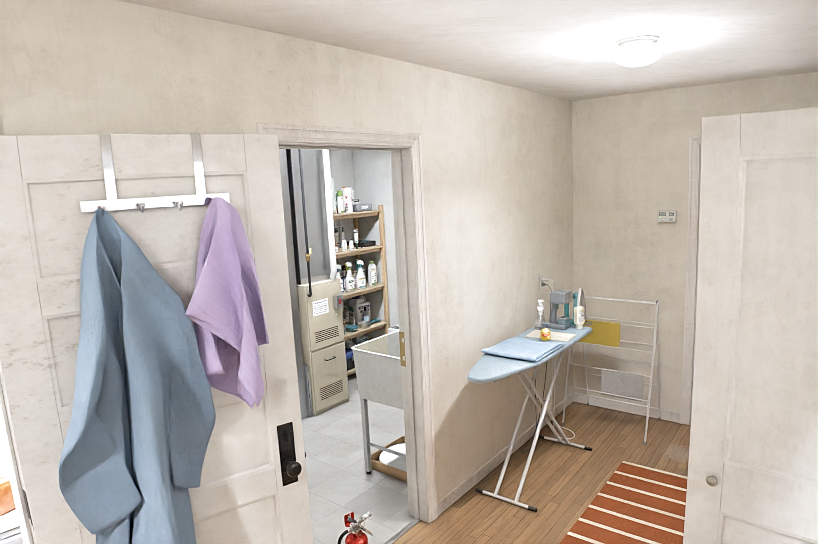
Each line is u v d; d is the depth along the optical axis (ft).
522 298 12.241
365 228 18.895
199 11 5.666
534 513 9.985
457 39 7.401
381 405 15.421
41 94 4.710
